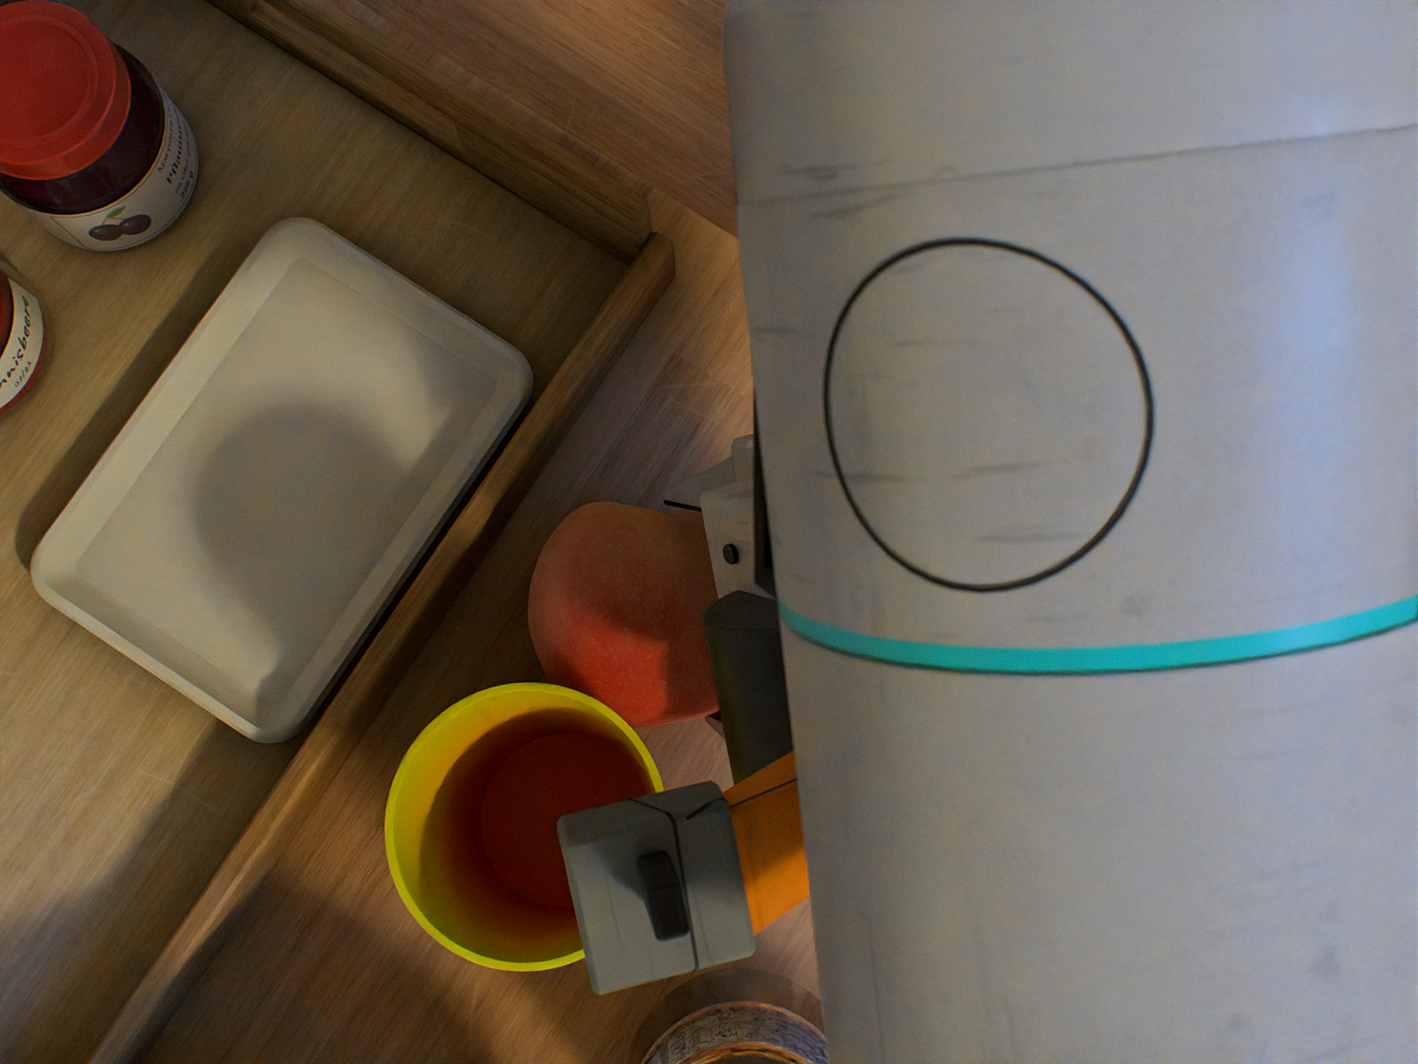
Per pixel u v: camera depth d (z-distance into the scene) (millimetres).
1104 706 200
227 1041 578
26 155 542
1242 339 191
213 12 638
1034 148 189
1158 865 202
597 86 949
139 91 577
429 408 606
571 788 592
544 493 613
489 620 604
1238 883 202
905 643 211
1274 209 189
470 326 603
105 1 639
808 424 217
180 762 589
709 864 346
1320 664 199
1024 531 198
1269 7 186
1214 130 187
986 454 198
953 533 203
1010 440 197
